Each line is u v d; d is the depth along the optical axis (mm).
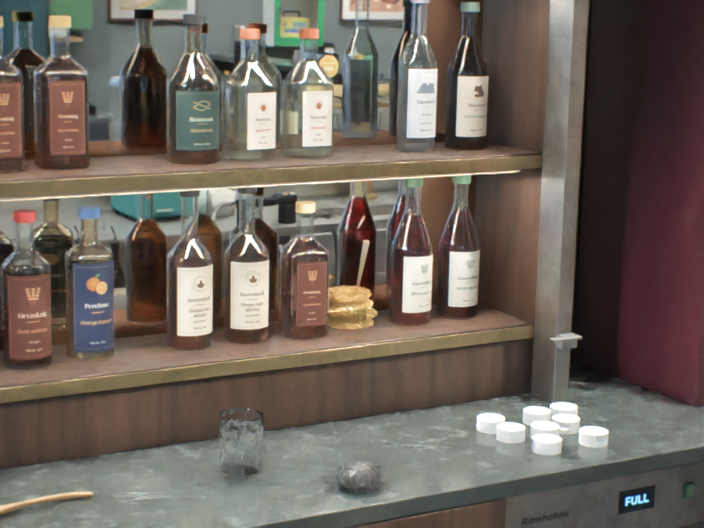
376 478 2307
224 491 2291
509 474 2399
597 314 3029
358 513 2239
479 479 2372
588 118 3005
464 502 2335
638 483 2579
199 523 2157
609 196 2966
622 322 2960
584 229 3045
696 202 2744
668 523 2633
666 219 2821
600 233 3000
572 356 3146
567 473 2429
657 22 2800
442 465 2435
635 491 2578
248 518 2181
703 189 2725
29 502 2188
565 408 2690
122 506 2217
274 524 2170
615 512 2565
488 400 2809
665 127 2803
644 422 2694
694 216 2752
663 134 2810
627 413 2747
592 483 2527
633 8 2857
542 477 2404
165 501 2242
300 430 2601
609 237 2976
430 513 2307
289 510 2217
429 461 2453
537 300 2807
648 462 2513
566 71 2674
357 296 2751
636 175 2888
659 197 2834
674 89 2773
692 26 2717
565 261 2740
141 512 2195
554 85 2709
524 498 2459
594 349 3047
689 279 2777
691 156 2746
